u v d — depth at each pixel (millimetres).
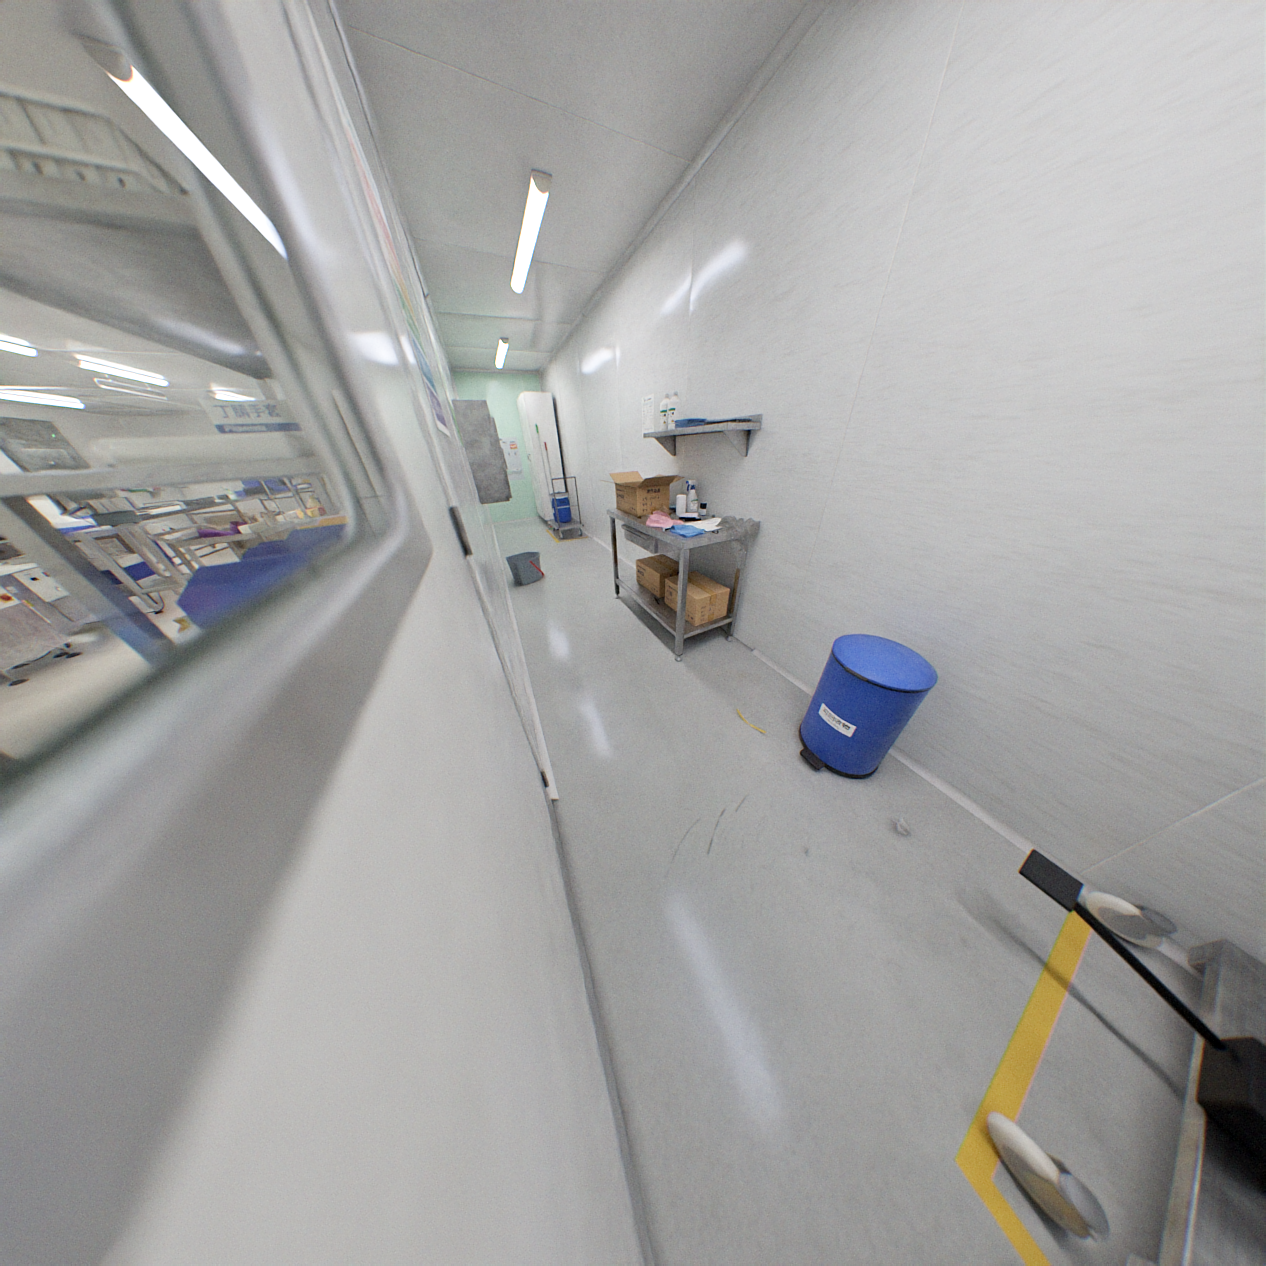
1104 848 804
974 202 734
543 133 1236
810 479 1314
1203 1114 479
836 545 1283
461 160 1332
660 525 1762
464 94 1083
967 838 977
